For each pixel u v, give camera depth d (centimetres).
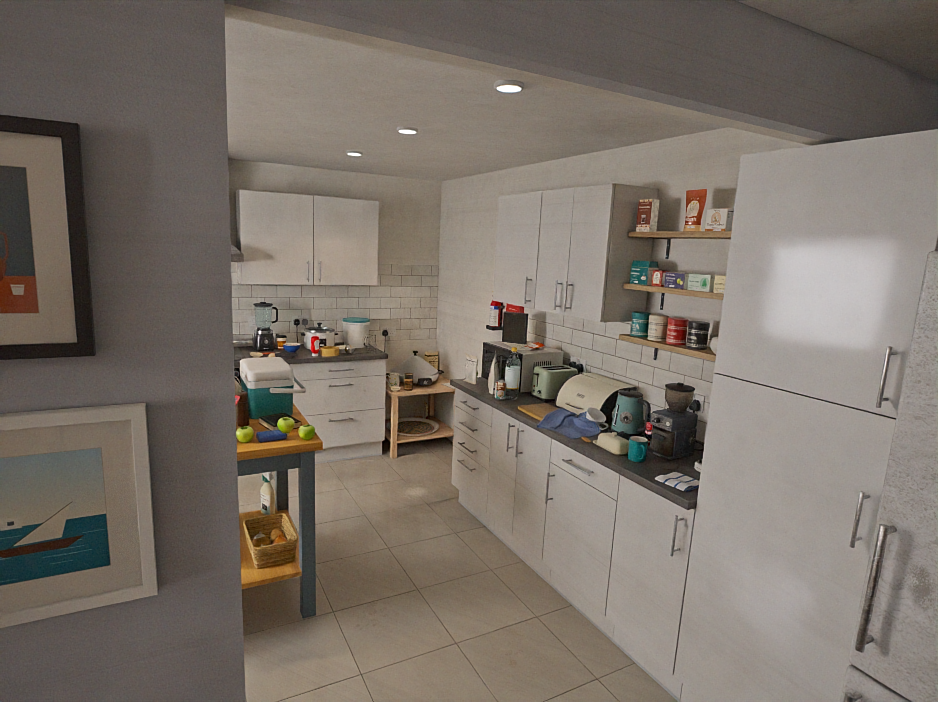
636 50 118.4
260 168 442.8
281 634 255.9
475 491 362.4
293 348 441.6
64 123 73.4
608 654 253.0
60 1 72.9
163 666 94.9
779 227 174.6
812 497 169.1
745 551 190.2
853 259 155.9
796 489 173.5
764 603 184.7
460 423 367.4
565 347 364.6
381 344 518.6
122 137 78.9
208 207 85.6
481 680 234.2
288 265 435.0
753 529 187.2
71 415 79.7
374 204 458.4
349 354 448.4
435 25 97.1
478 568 316.9
